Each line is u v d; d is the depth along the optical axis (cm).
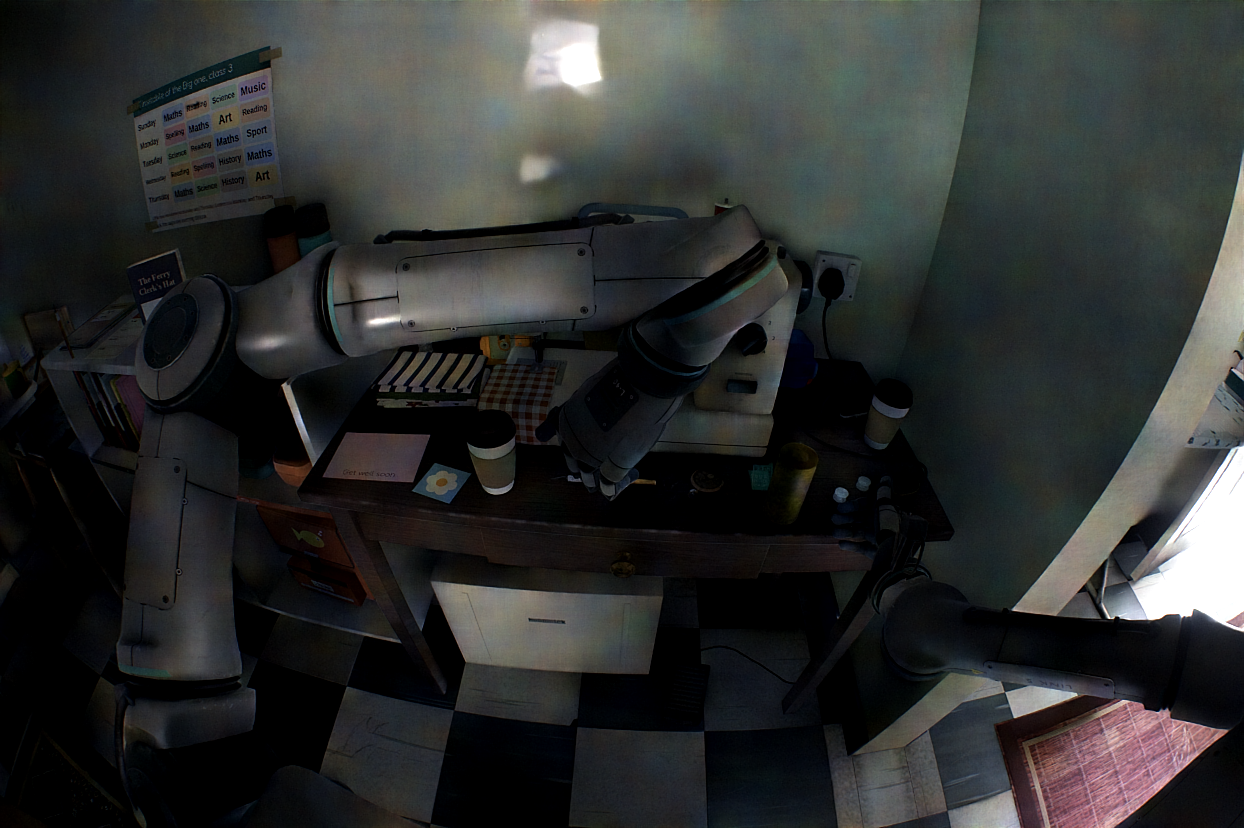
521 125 79.1
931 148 77.4
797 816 85.9
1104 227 44.2
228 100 70.3
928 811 82.1
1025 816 73.4
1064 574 54.7
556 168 83.7
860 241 89.4
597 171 84.0
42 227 77.5
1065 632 25.0
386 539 72.1
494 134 79.9
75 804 40.5
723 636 127.3
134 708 14.7
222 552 22.9
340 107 74.9
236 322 24.4
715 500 67.8
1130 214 39.2
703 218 28.3
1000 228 67.3
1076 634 24.2
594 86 75.2
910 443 97.4
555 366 78.2
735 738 103.2
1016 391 64.6
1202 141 25.0
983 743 94.5
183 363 21.8
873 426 76.2
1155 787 63.2
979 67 65.1
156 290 63.1
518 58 72.1
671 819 86.4
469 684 110.4
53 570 97.0
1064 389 53.8
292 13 62.3
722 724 106.3
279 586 116.7
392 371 81.8
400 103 75.6
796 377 89.0
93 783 49.9
